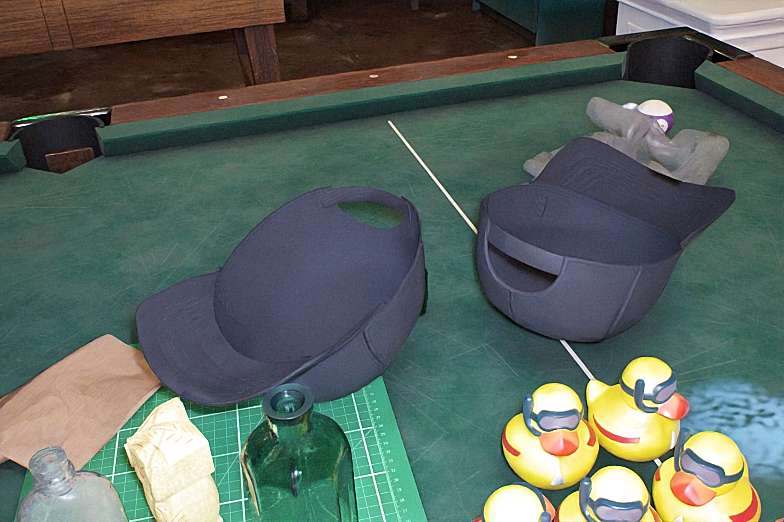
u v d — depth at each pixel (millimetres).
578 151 794
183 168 1090
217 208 981
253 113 1154
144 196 1020
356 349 586
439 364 701
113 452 619
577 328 639
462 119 1197
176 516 512
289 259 732
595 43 1366
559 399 534
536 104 1237
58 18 2300
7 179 1087
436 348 720
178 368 563
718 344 706
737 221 894
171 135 1126
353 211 957
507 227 754
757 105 1102
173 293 615
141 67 4004
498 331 738
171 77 3837
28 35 2300
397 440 617
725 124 1136
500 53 1340
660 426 565
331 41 4239
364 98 1186
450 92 1218
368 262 743
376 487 577
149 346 565
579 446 551
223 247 897
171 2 2369
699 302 762
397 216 941
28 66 4123
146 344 565
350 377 604
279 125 1176
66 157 1193
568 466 546
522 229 771
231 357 593
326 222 735
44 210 999
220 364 582
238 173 1067
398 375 690
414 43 4135
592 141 802
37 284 847
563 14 3879
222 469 599
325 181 1033
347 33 4360
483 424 633
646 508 467
